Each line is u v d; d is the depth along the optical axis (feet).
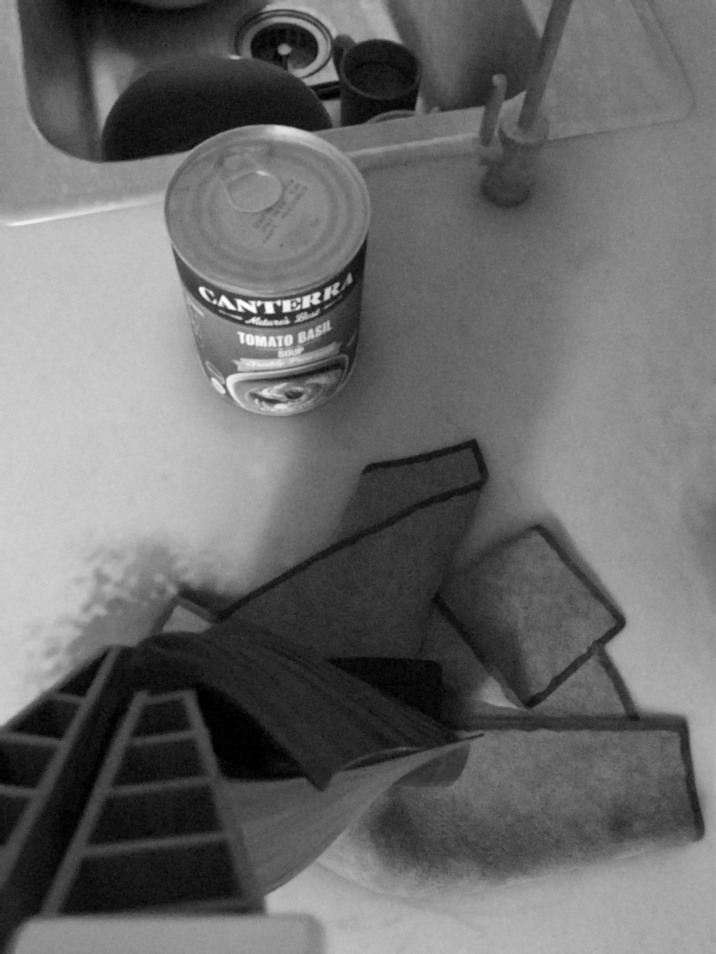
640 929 1.175
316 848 0.972
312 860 1.006
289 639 1.265
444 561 1.315
